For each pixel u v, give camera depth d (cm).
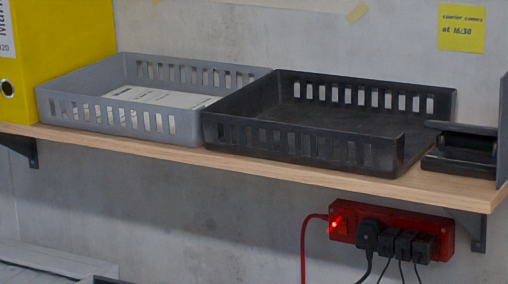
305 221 182.9
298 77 174.8
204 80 186.7
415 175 144.9
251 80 181.6
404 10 162.9
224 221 194.9
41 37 173.2
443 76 163.2
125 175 203.7
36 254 208.3
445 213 170.9
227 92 182.8
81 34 183.1
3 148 218.6
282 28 175.1
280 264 191.6
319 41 172.3
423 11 161.4
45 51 174.6
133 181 203.2
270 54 178.0
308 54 174.2
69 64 181.0
